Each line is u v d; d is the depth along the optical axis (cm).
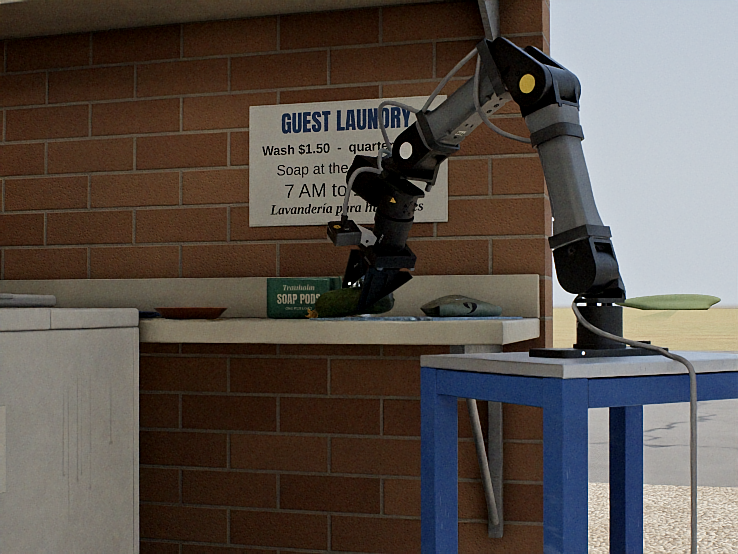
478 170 201.0
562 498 120.5
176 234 218.0
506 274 199.0
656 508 490.0
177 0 202.6
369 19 207.7
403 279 172.2
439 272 202.6
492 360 132.6
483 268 200.2
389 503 204.1
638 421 161.3
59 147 226.2
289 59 212.2
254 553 211.5
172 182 218.6
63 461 150.1
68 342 151.8
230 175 215.0
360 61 208.0
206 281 214.1
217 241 215.4
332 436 207.6
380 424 205.0
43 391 145.6
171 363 217.5
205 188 216.5
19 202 228.6
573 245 143.0
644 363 126.7
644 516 471.4
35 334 144.0
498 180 199.9
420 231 203.8
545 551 122.9
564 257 143.9
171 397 217.3
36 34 226.8
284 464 210.2
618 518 160.9
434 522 143.4
